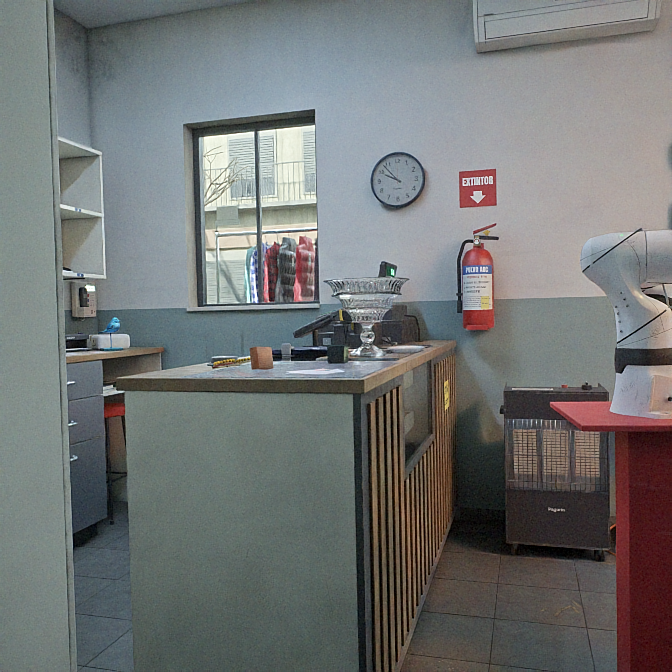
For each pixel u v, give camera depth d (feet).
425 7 10.710
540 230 10.348
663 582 4.474
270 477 4.856
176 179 12.058
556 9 9.581
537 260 10.377
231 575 4.972
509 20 9.790
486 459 10.707
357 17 11.025
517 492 9.121
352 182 11.152
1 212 1.437
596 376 10.200
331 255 11.301
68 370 9.640
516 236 10.451
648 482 4.464
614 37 9.954
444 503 8.961
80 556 9.615
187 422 5.027
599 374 10.187
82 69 12.296
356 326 8.643
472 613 7.516
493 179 10.506
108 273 12.525
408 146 10.869
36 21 1.548
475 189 10.589
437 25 10.668
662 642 4.488
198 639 5.070
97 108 12.459
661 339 4.414
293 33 11.342
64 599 1.615
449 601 7.842
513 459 9.066
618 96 9.968
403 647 6.004
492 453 10.677
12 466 1.458
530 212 10.379
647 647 4.502
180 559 5.087
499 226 10.517
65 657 1.615
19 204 1.488
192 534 5.051
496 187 10.507
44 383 1.558
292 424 4.793
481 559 9.148
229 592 4.982
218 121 11.888
